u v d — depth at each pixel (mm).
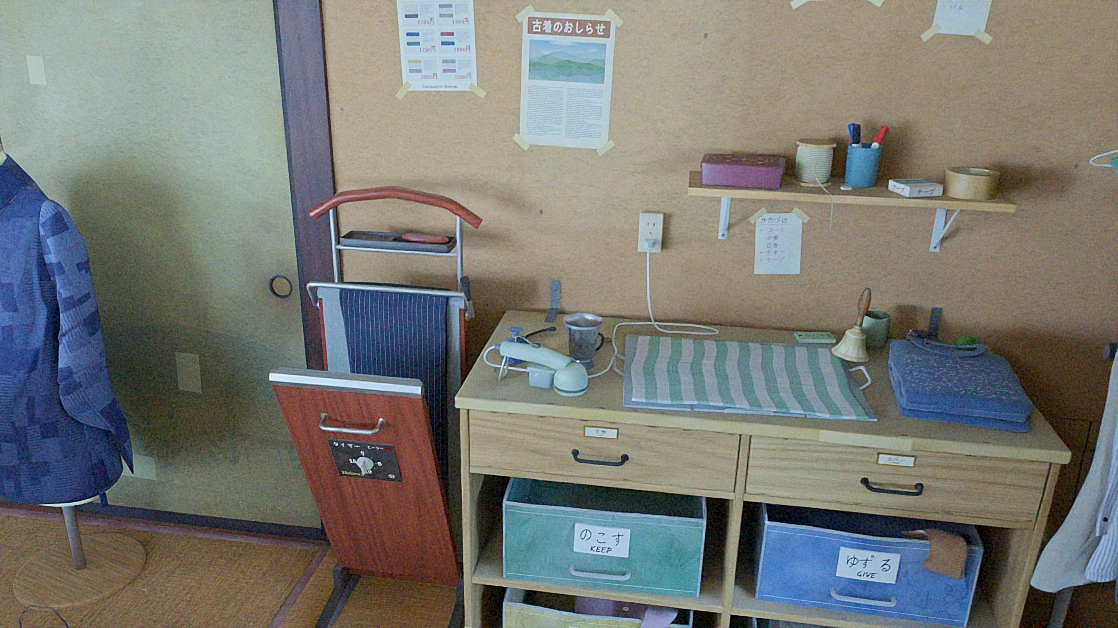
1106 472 1470
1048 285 1984
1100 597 2157
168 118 2198
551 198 2100
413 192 2002
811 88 1916
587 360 1852
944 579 1744
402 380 1797
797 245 2042
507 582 1889
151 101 2189
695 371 1839
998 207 1765
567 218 2111
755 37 1898
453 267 2205
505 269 2184
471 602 1924
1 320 1984
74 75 2198
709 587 1879
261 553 2531
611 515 1796
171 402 2507
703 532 1783
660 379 1799
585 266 2147
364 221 2199
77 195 2318
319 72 2070
